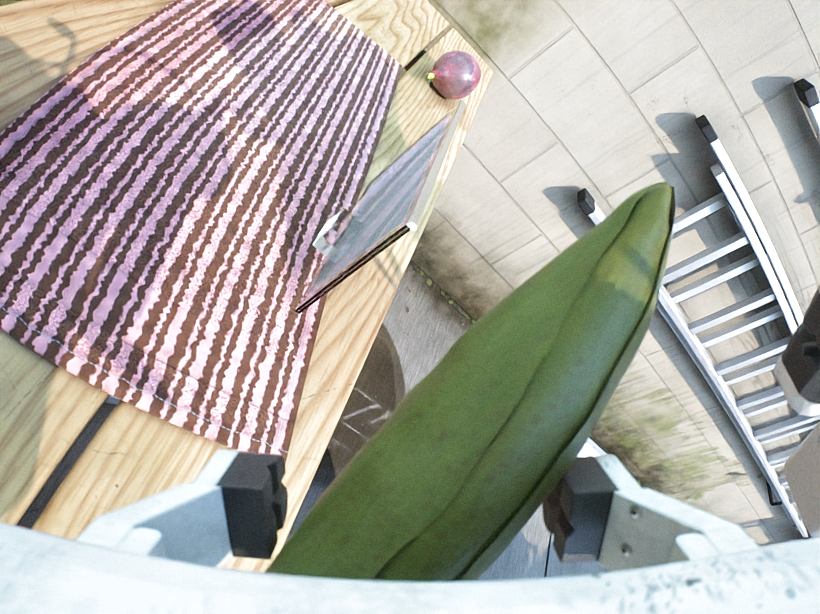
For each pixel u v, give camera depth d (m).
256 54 0.423
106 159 0.276
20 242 0.220
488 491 0.076
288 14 0.490
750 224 1.090
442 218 1.531
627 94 1.094
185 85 0.347
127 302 0.254
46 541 0.050
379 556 0.074
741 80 0.964
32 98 0.255
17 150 0.234
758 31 0.875
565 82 1.127
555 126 1.216
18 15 0.264
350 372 0.351
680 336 1.458
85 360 0.224
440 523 0.076
